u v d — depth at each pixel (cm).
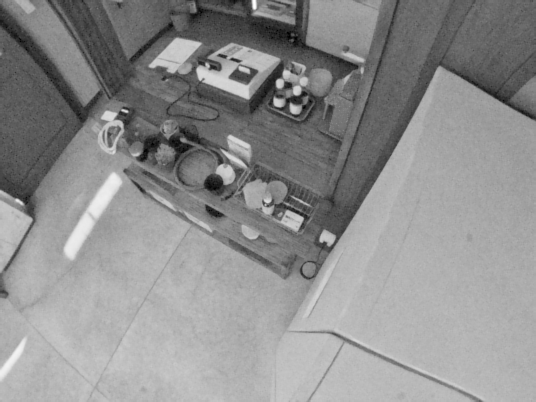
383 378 32.6
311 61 290.1
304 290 215.1
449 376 31.5
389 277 36.7
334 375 33.1
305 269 220.2
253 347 202.2
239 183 144.5
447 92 47.2
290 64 153.2
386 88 72.0
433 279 36.3
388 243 38.2
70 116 249.8
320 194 141.6
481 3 40.8
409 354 33.1
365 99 77.6
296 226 133.1
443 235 38.3
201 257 225.1
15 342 199.8
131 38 276.3
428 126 44.4
